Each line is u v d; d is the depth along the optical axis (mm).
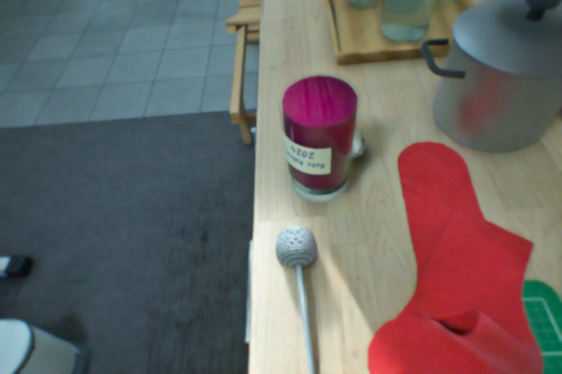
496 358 306
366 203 450
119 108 1952
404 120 528
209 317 1252
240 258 1373
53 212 1576
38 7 2717
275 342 363
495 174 459
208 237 1438
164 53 2225
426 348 343
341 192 456
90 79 2130
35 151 1810
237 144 1722
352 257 410
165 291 1321
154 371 1164
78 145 1810
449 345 341
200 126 1816
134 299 1312
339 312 375
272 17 724
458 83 444
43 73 2206
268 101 576
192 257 1393
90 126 1886
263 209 458
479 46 405
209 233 1449
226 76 2037
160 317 1266
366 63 613
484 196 442
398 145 501
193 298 1297
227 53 2168
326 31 679
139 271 1376
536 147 479
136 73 2127
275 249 424
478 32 415
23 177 1713
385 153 494
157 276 1358
